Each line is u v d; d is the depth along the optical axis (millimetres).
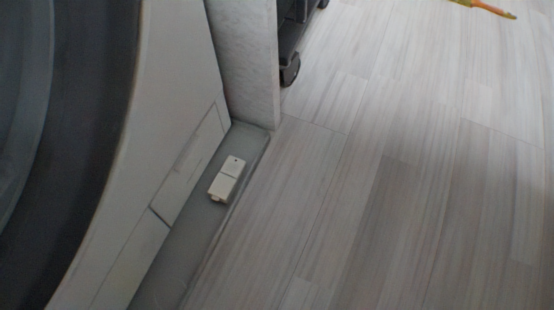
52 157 202
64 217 207
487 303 414
